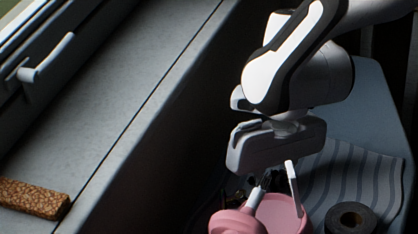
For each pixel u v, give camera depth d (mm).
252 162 1245
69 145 1066
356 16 959
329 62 1107
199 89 1381
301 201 1328
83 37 1190
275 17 1146
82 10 1180
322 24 966
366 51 1871
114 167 1037
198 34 1297
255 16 1622
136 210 1208
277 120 1297
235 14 1383
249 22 1589
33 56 1069
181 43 1273
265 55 1051
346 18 960
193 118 1383
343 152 1429
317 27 972
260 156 1252
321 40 989
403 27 2807
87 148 1063
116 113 1124
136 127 1103
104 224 1098
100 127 1098
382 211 1322
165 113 1158
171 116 1274
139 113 1128
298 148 1311
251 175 1368
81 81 1180
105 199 1009
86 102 1141
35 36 1064
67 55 1153
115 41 1270
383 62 2939
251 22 1603
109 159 1048
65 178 1015
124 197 1151
